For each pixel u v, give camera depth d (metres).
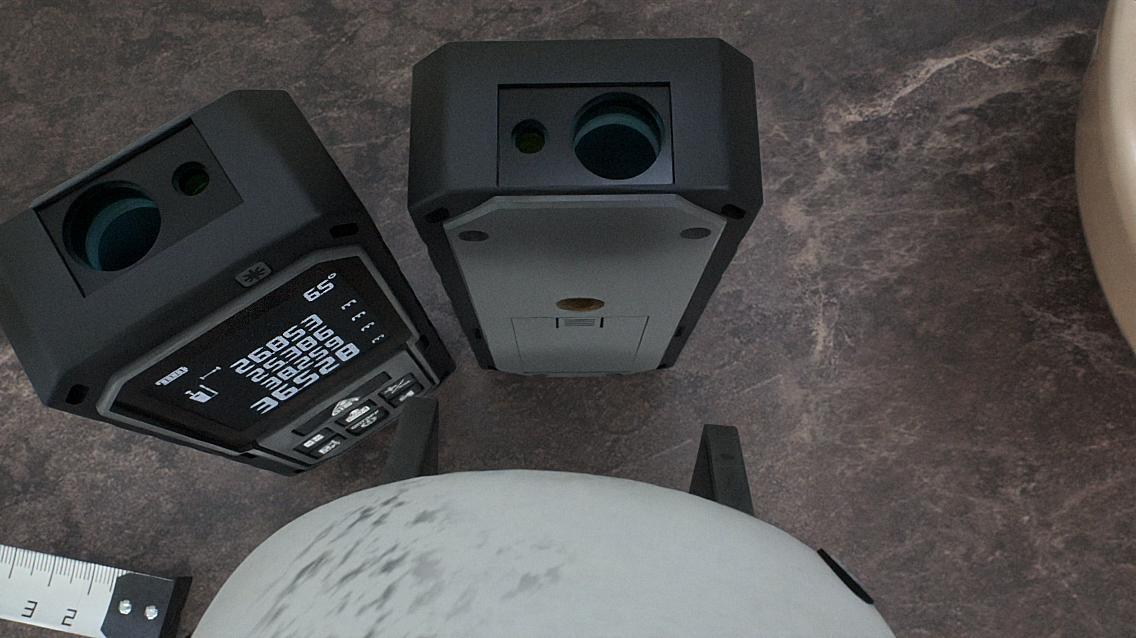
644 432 0.226
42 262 0.115
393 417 0.220
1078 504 0.219
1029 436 0.224
